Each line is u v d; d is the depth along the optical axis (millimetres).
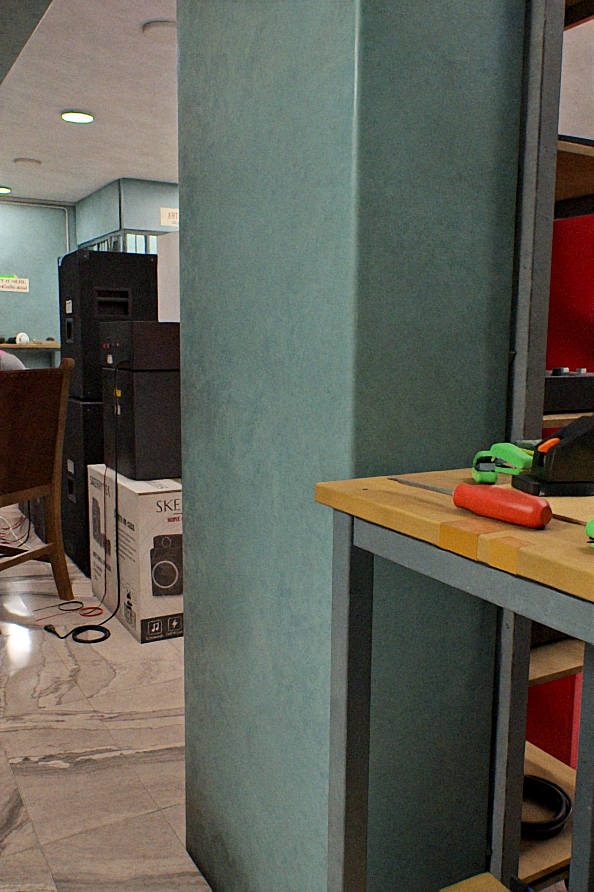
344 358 953
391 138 928
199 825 1488
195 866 1513
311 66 977
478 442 1057
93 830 1620
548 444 805
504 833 1154
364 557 862
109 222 8411
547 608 614
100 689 2266
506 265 1041
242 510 1233
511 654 1114
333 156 946
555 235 1640
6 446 2721
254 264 1145
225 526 1295
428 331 991
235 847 1342
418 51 931
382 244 940
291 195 1039
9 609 2917
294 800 1140
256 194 1126
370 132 912
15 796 1737
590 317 1608
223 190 1221
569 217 1414
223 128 1207
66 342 3449
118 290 3249
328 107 949
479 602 1096
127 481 2723
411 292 970
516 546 613
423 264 974
